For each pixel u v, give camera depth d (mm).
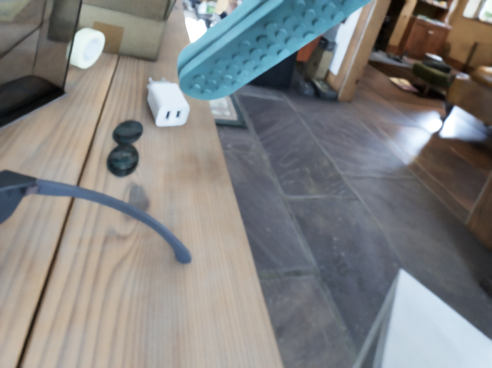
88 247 197
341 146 1791
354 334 839
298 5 63
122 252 200
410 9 5117
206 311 182
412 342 257
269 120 1838
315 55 2685
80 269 184
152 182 262
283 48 73
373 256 1107
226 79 77
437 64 3463
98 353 151
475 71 2513
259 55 73
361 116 2299
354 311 899
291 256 1011
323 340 804
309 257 1031
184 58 78
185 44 622
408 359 244
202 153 317
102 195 199
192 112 386
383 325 296
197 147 324
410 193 1542
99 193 199
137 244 208
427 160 1933
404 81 3518
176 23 749
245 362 165
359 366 319
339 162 1625
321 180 1438
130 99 374
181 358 159
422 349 254
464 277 1136
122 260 196
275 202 1220
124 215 226
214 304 187
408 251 1177
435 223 1378
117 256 197
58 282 175
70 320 160
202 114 388
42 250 188
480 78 2467
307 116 2038
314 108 2195
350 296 939
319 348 784
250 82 2270
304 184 1375
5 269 173
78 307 166
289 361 740
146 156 290
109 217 221
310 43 2582
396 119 2450
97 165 263
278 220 1139
